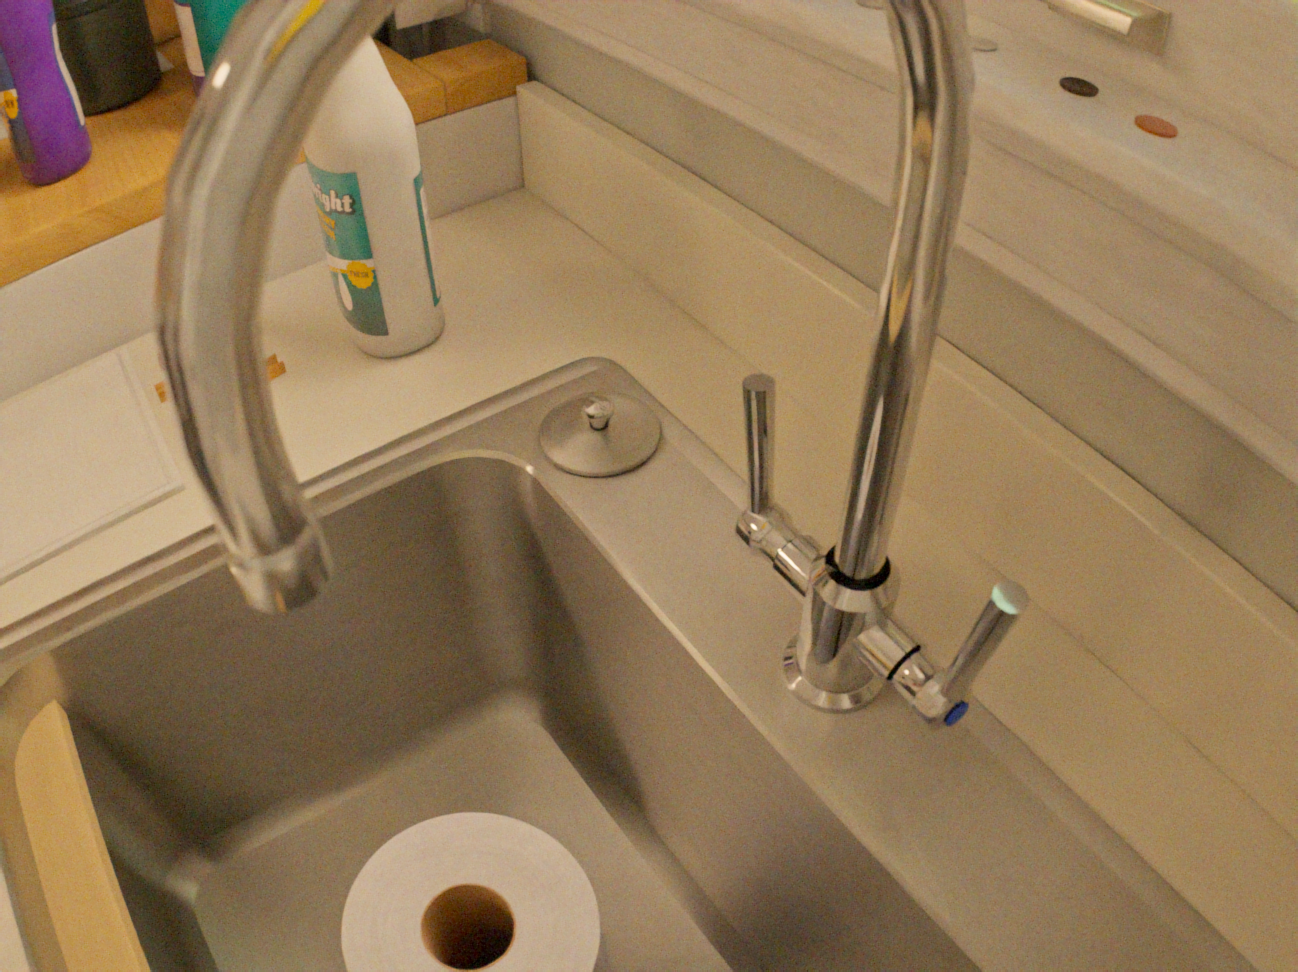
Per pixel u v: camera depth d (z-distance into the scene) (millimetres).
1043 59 395
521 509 624
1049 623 508
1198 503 418
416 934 414
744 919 603
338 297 661
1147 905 386
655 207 678
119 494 569
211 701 588
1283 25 308
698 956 622
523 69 774
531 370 660
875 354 341
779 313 610
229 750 621
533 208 819
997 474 502
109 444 604
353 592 614
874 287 556
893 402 348
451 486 614
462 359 669
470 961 499
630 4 598
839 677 456
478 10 805
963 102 265
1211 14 334
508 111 792
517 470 602
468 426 616
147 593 516
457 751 736
